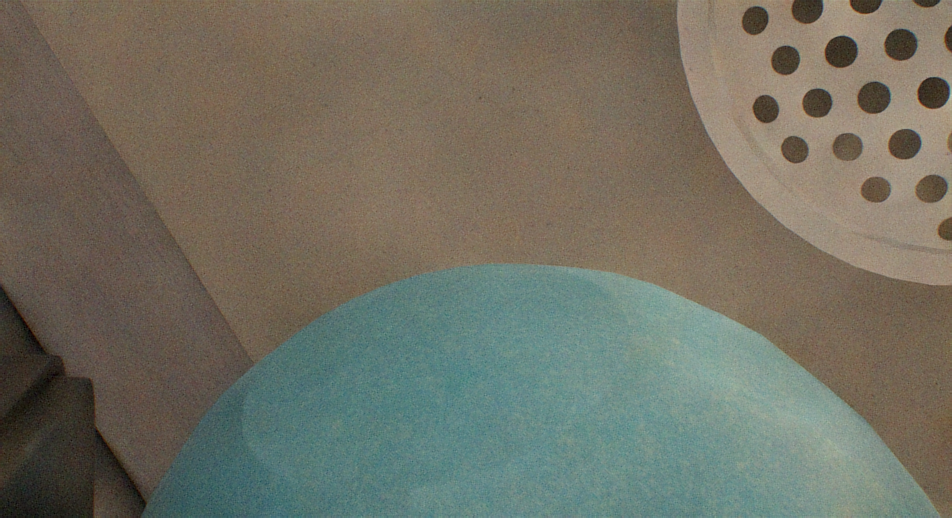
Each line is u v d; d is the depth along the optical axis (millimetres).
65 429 137
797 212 260
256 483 129
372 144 305
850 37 270
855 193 266
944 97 274
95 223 345
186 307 347
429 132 301
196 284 344
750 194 289
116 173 340
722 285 297
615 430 126
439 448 125
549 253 304
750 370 135
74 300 354
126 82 314
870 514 132
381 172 307
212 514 131
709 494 125
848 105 270
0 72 338
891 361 293
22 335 361
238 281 324
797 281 293
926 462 299
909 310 289
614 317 134
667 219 295
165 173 319
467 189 303
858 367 295
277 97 307
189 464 137
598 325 133
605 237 299
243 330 327
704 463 126
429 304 135
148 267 346
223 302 326
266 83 307
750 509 126
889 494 135
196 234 322
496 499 123
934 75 269
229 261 322
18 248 353
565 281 138
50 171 344
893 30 273
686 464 126
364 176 308
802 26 269
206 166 316
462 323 132
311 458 128
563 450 125
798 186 265
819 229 259
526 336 131
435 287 138
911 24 269
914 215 264
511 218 303
